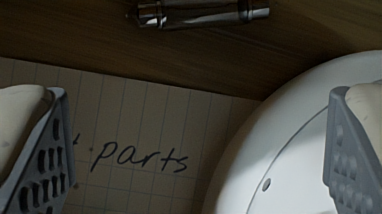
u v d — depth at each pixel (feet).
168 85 0.518
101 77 0.510
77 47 0.508
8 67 0.500
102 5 0.508
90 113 0.512
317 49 0.535
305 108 0.473
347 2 0.534
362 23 0.538
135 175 0.521
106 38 0.511
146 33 0.515
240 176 0.482
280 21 0.528
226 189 0.492
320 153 0.420
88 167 0.515
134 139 0.518
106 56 0.512
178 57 0.520
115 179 0.519
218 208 0.495
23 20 0.501
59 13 0.504
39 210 0.279
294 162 0.435
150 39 0.515
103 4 0.508
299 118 0.469
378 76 0.471
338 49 0.537
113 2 0.509
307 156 0.428
